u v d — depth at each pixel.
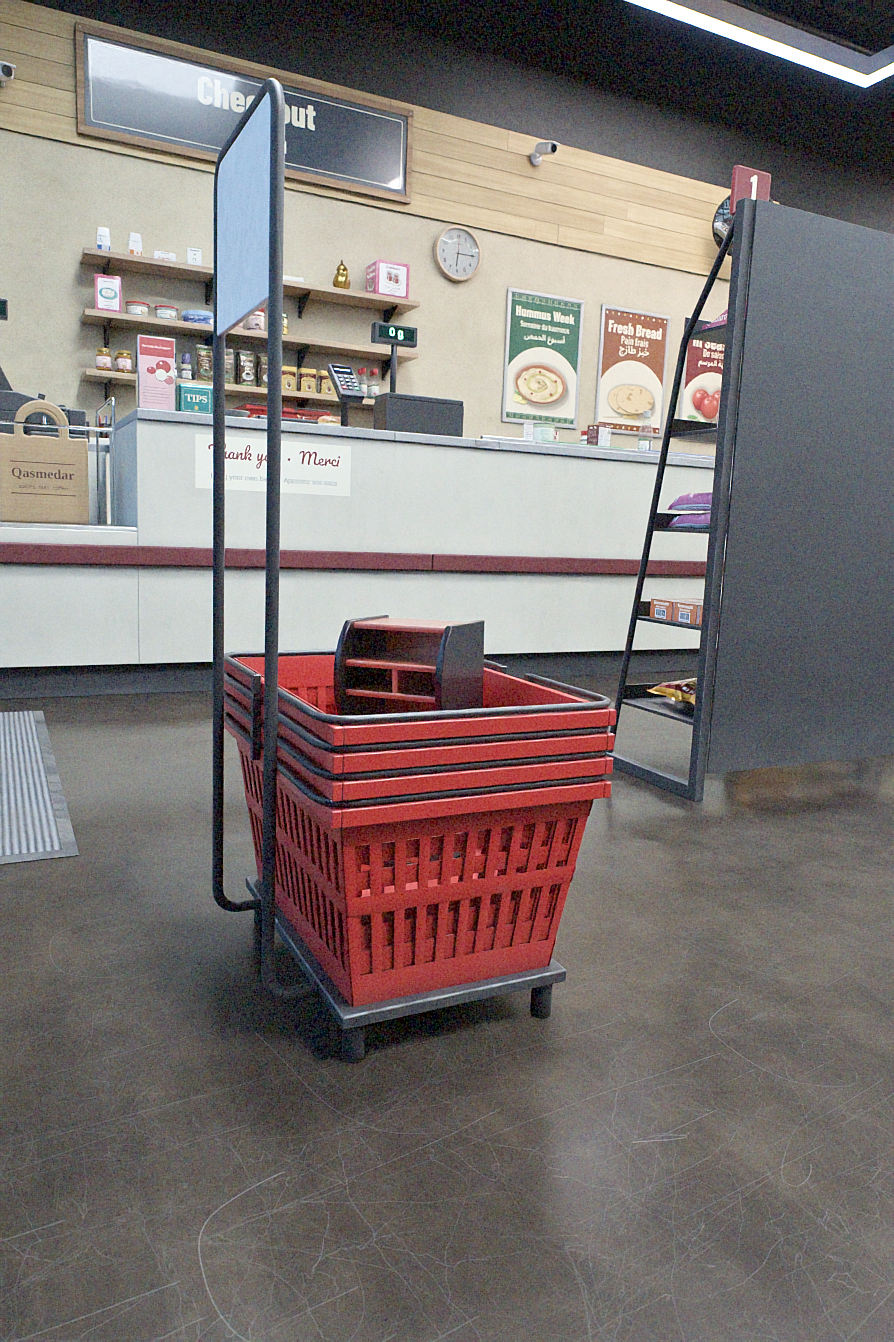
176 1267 0.677
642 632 3.636
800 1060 0.982
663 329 6.129
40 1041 0.958
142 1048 0.953
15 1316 0.630
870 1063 0.982
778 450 1.874
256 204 0.893
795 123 6.363
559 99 5.544
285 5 4.774
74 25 4.357
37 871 1.410
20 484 2.851
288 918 1.135
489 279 5.521
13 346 4.461
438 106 5.218
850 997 1.123
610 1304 0.661
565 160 5.606
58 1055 0.935
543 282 5.686
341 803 0.859
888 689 2.138
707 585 1.872
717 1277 0.689
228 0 4.650
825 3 6.289
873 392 1.968
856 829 1.787
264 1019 1.018
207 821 1.675
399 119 5.095
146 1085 0.892
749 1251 0.715
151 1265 0.678
